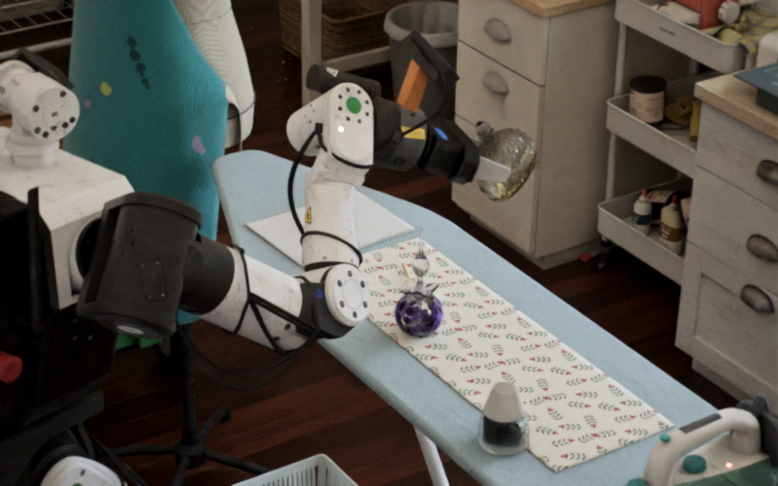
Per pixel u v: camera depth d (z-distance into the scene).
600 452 2.466
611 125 4.411
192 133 3.257
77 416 2.280
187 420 3.772
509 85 4.486
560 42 4.352
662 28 4.154
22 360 2.117
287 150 5.271
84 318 2.145
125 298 1.987
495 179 2.438
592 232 4.700
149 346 4.324
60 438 2.308
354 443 3.986
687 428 2.299
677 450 2.286
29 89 2.084
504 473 2.426
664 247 4.360
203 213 3.342
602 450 2.470
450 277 2.878
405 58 5.350
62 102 2.091
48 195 2.078
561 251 4.680
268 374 4.225
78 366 2.186
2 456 2.193
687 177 4.694
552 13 4.285
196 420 4.055
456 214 4.938
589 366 2.654
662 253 4.370
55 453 2.281
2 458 2.194
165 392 4.152
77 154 3.354
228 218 3.055
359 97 2.313
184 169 3.283
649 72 4.565
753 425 2.355
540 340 2.715
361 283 2.231
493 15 4.467
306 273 2.240
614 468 2.439
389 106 2.358
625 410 2.555
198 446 3.805
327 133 2.284
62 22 6.108
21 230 2.047
